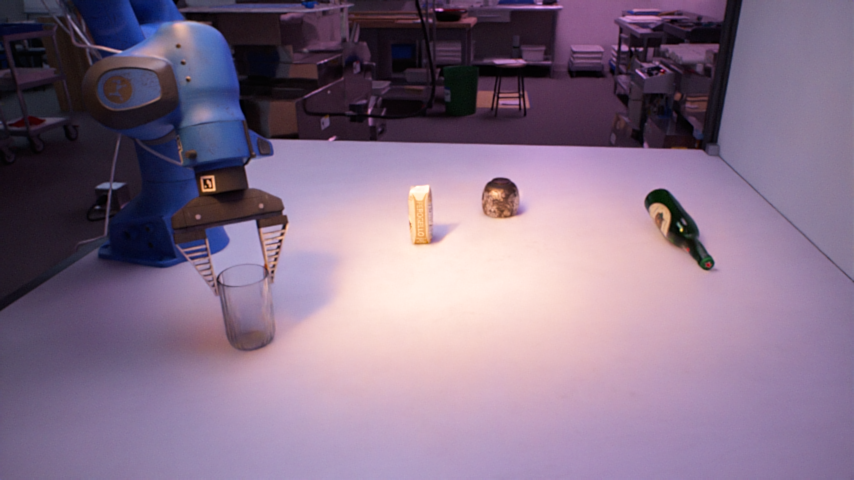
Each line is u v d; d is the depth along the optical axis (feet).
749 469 2.003
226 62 2.516
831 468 2.004
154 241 3.448
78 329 2.835
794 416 2.238
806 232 3.730
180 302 3.060
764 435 2.148
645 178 4.814
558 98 21.547
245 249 3.642
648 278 3.251
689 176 4.850
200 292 3.154
